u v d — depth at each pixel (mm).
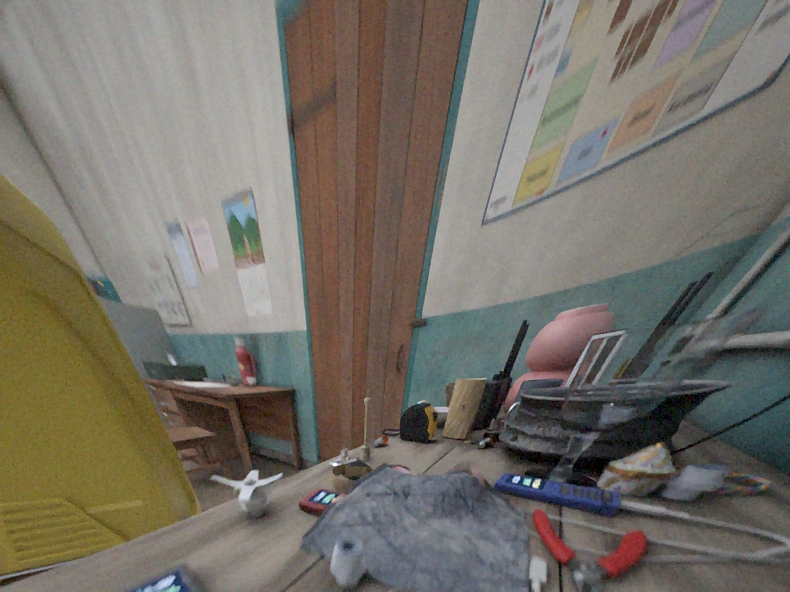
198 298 2403
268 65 1442
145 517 1214
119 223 2590
